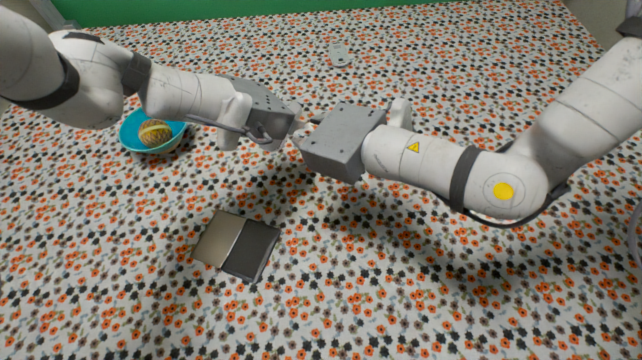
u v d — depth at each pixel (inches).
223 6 43.96
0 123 35.46
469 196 13.05
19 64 9.34
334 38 41.45
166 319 23.14
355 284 23.90
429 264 24.47
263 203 28.17
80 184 30.26
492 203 12.29
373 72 37.32
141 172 30.72
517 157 12.26
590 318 21.89
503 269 24.00
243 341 22.10
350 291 23.63
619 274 23.41
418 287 23.56
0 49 8.73
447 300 22.97
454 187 13.44
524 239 25.23
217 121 17.17
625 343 20.97
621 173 28.17
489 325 21.94
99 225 27.71
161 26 44.98
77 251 26.44
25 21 9.72
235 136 16.77
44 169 31.49
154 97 14.56
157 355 21.87
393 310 22.76
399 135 15.60
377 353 21.32
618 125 10.42
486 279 23.66
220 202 28.43
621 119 10.32
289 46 40.93
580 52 37.59
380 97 34.94
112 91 13.06
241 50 40.94
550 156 12.97
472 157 12.93
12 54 9.06
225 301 23.65
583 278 23.37
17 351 22.42
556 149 12.23
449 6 44.39
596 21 44.04
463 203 13.43
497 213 12.35
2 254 26.61
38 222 28.16
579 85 11.18
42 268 25.76
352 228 26.44
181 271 25.08
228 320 22.91
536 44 38.81
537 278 23.53
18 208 29.08
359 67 37.95
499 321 22.05
